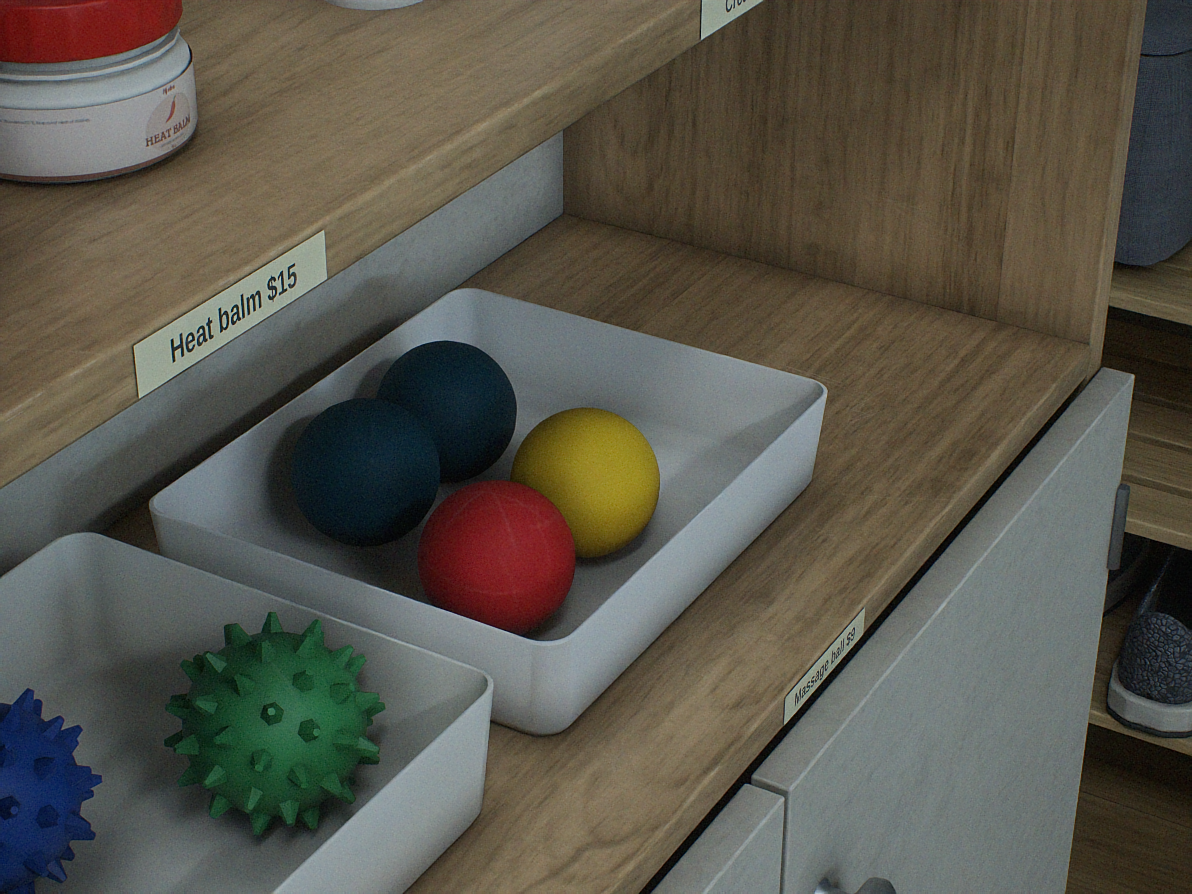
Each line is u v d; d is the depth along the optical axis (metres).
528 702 0.903
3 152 0.621
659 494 1.067
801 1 1.201
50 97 0.613
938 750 1.083
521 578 0.930
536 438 0.996
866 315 1.228
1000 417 1.136
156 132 0.631
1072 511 1.179
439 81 0.694
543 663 0.889
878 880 0.973
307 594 0.938
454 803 0.844
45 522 1.010
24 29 0.604
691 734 0.919
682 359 1.093
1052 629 1.205
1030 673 1.190
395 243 1.193
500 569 0.928
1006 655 1.142
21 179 0.624
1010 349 1.196
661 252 1.292
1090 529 1.219
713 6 0.772
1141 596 1.898
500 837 0.865
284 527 1.042
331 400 1.068
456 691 0.861
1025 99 1.161
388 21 0.738
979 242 1.209
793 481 1.050
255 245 0.597
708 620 0.986
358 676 0.884
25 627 0.919
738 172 1.265
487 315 1.142
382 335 1.205
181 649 0.928
